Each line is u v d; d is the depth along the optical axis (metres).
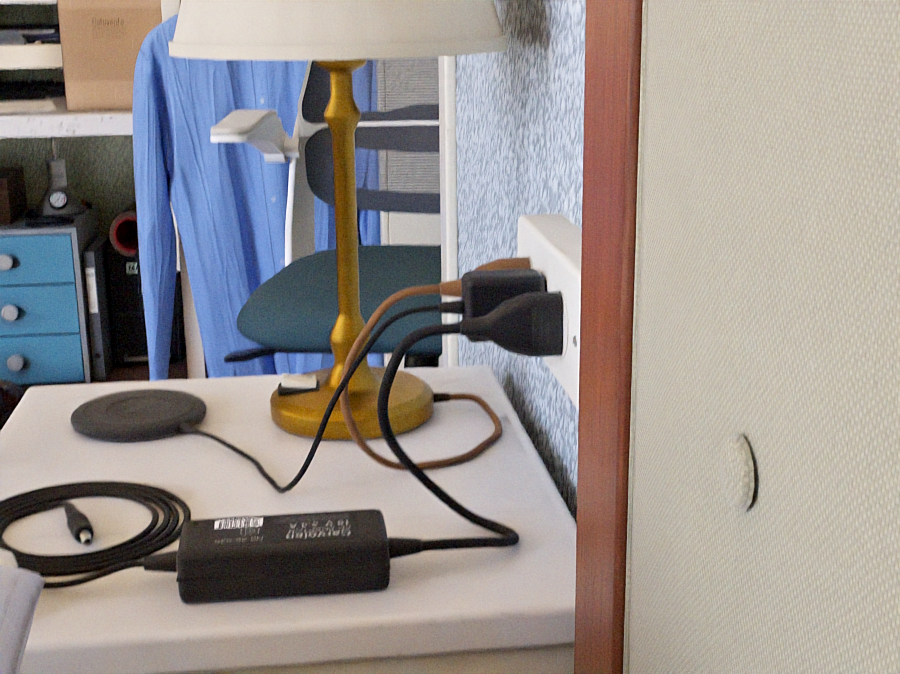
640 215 0.462
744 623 0.353
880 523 0.272
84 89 2.424
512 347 0.655
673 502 0.406
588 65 0.515
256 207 2.389
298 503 0.736
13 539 0.692
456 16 0.746
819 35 0.295
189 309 2.451
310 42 0.713
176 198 2.350
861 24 0.272
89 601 0.620
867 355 0.276
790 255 0.316
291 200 1.922
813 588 0.308
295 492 0.752
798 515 0.315
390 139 1.879
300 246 1.954
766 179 0.330
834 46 0.287
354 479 0.771
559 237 0.704
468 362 1.253
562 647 0.623
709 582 0.378
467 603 0.614
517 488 0.754
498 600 0.616
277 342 1.527
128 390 0.915
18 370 2.858
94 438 0.839
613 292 0.491
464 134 1.212
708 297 0.372
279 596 0.618
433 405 0.880
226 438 0.844
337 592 0.622
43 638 0.585
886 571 0.270
